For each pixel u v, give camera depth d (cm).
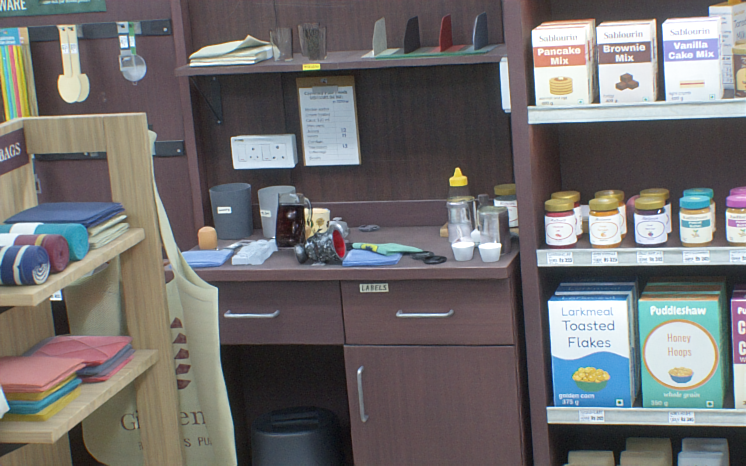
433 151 454.9
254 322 434.2
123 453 298.6
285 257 437.4
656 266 445.0
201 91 456.2
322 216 446.9
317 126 459.4
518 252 423.3
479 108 448.7
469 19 443.6
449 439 427.6
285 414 465.6
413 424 429.3
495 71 445.1
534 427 423.7
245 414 487.6
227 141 470.0
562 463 441.7
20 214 275.5
